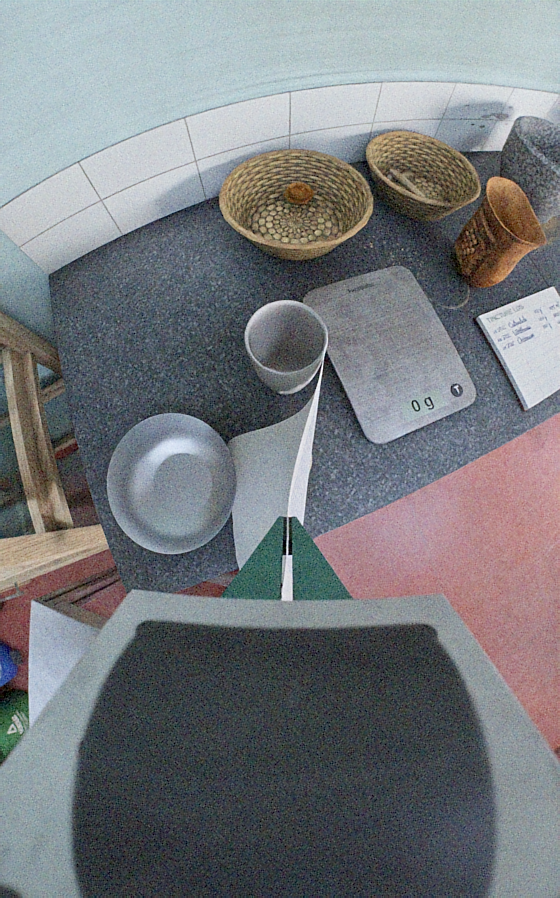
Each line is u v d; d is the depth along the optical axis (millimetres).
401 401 374
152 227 431
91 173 305
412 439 387
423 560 1157
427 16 209
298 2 185
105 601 1143
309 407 342
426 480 380
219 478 371
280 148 383
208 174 388
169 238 427
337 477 382
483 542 1162
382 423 371
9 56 141
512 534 1163
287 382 314
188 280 417
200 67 234
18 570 430
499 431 387
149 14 161
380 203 434
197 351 403
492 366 399
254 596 106
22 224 316
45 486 481
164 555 372
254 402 393
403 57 266
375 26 221
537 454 1203
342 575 1155
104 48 176
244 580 117
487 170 452
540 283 418
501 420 389
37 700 452
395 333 385
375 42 242
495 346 392
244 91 281
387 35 234
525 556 1150
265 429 369
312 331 333
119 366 402
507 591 1133
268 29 209
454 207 367
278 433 365
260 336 342
